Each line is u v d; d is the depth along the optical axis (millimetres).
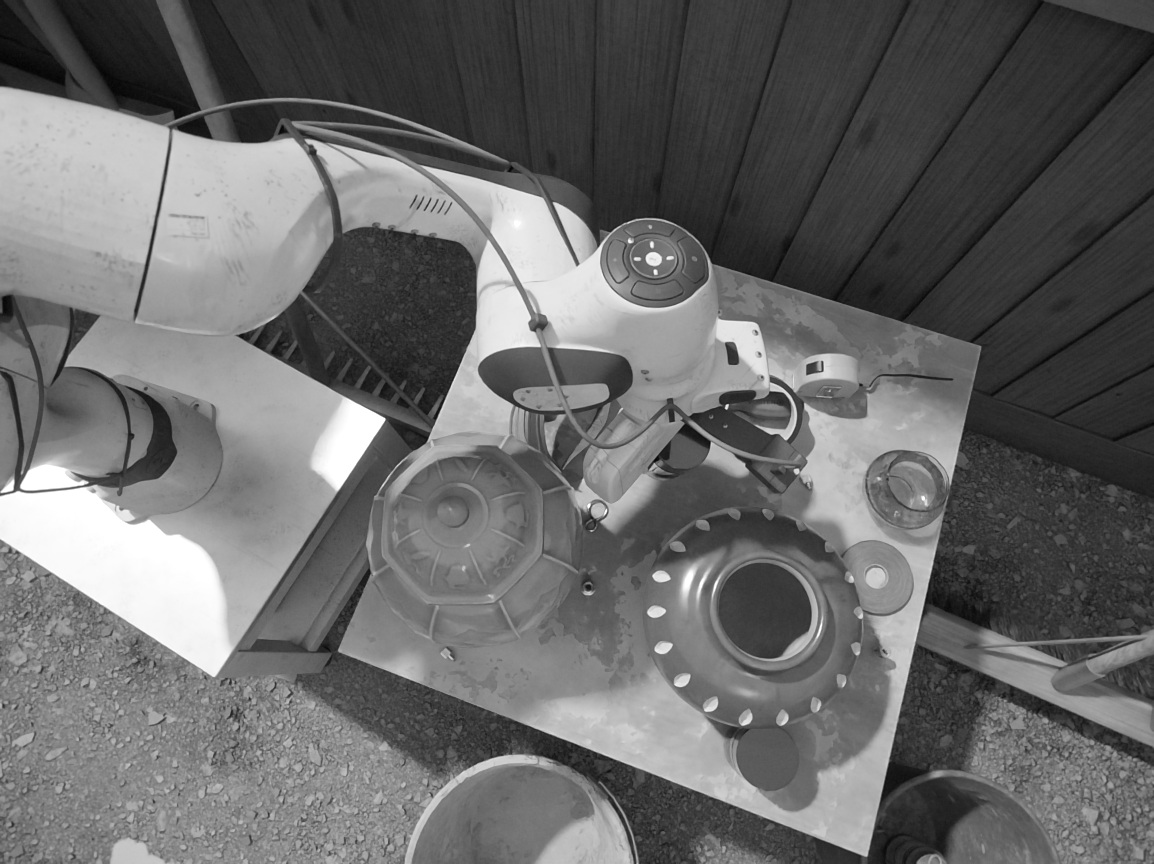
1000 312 1083
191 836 1263
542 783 1270
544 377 521
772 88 869
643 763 804
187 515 999
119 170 373
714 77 892
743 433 626
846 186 969
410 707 1317
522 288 495
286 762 1294
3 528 998
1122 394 1139
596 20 881
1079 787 1264
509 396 547
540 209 554
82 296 393
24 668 1348
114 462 848
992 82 751
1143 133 739
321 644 1349
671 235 496
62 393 789
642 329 495
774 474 609
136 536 992
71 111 376
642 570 862
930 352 932
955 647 1239
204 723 1315
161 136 396
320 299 1544
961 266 1018
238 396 1046
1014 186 866
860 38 770
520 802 1262
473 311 1531
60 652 1354
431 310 1534
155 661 1346
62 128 366
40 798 1284
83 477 871
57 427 739
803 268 1171
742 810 1260
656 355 521
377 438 1037
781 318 948
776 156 970
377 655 840
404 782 1282
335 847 1255
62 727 1316
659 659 706
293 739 1304
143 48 1367
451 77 1093
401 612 707
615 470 655
